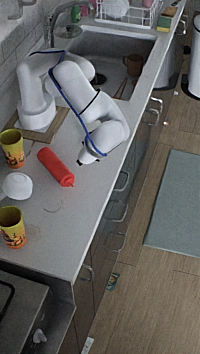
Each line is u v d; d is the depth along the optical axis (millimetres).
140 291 2143
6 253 1302
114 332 2001
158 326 2011
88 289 1617
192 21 3910
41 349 1275
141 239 2347
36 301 1233
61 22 2210
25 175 1435
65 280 1244
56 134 1635
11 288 1251
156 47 2021
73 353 1649
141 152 2092
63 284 1270
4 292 1253
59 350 1386
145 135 2093
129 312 2068
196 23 2728
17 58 1859
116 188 1672
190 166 2677
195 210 2456
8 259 1288
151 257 2271
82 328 1701
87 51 2291
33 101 1561
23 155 1511
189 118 2974
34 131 1636
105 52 2270
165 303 2092
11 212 1283
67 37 2091
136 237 2357
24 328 1176
